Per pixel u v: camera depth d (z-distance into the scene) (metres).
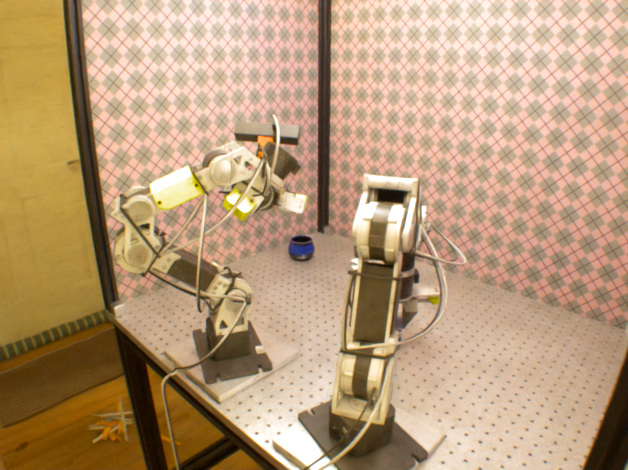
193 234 1.215
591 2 0.853
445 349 0.927
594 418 0.712
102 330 2.470
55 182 2.269
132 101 1.000
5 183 2.085
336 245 1.472
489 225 1.163
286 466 0.646
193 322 1.026
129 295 1.115
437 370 0.861
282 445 0.667
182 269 0.772
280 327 1.011
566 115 0.958
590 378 0.815
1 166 2.052
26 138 2.109
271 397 0.799
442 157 1.211
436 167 1.232
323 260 1.360
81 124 0.902
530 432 0.694
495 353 0.908
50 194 2.271
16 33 1.941
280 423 0.731
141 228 0.736
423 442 0.669
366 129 1.366
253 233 1.374
